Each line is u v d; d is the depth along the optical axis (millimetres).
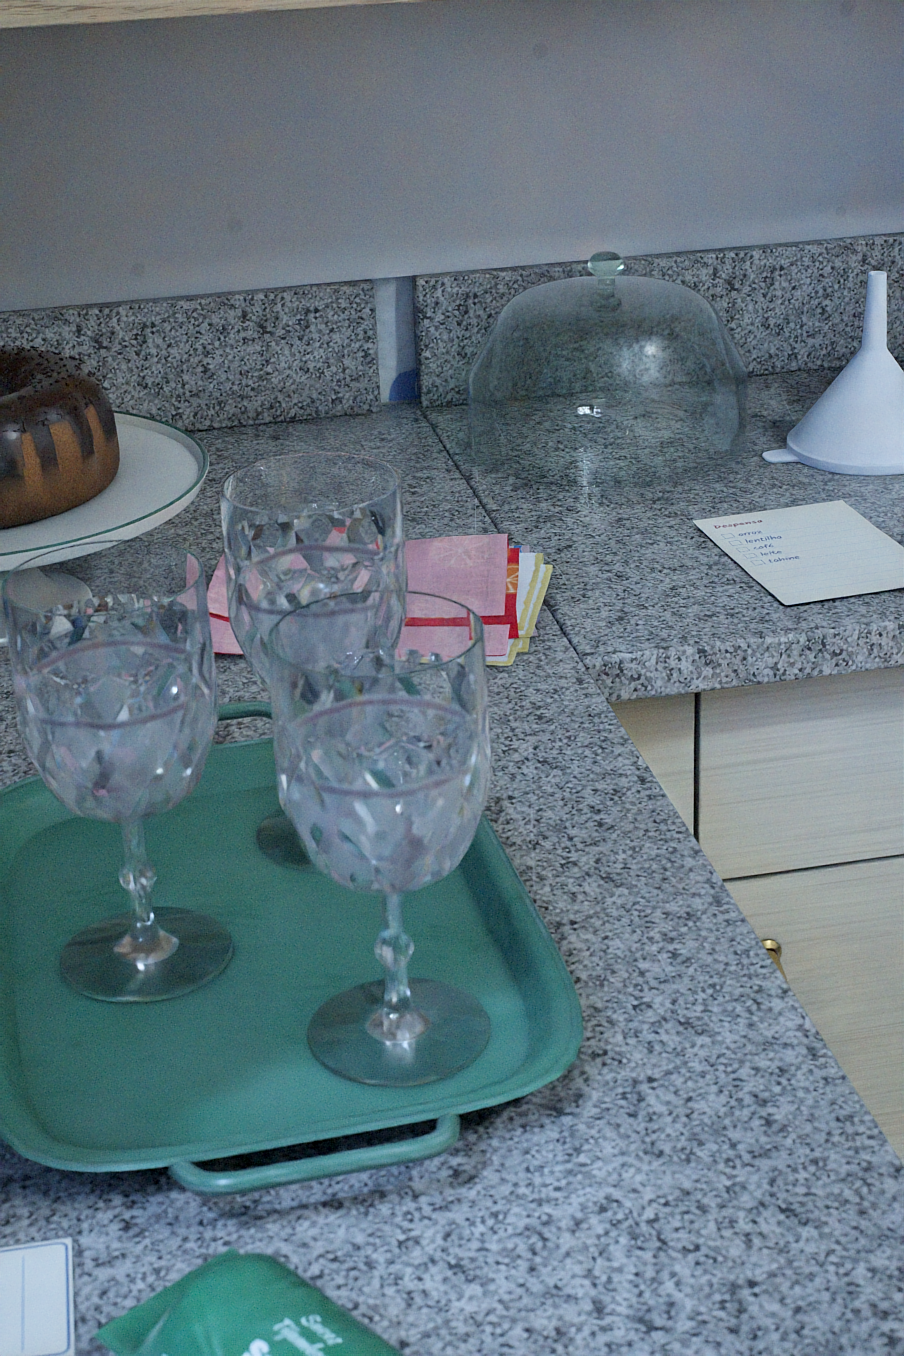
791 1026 853
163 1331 642
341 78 1508
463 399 1611
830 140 1600
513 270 1581
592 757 1074
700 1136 790
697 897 946
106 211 1512
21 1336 705
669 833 1000
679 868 970
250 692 1160
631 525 1369
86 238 1517
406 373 1617
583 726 1106
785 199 1612
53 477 1178
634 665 1189
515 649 1192
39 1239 751
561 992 850
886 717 1285
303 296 1554
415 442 1537
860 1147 781
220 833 1010
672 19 1539
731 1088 817
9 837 1001
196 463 1267
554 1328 701
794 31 1561
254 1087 824
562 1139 792
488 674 1169
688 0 1535
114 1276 732
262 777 1051
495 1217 753
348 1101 813
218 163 1514
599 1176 771
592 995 878
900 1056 1394
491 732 1104
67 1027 866
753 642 1199
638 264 1596
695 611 1238
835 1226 742
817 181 1611
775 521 1361
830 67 1577
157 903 953
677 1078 824
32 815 1019
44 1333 706
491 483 1451
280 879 968
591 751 1080
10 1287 727
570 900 948
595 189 1578
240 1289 639
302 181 1531
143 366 1550
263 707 1082
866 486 1418
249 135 1511
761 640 1200
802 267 1624
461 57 1519
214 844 1000
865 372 1449
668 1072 828
